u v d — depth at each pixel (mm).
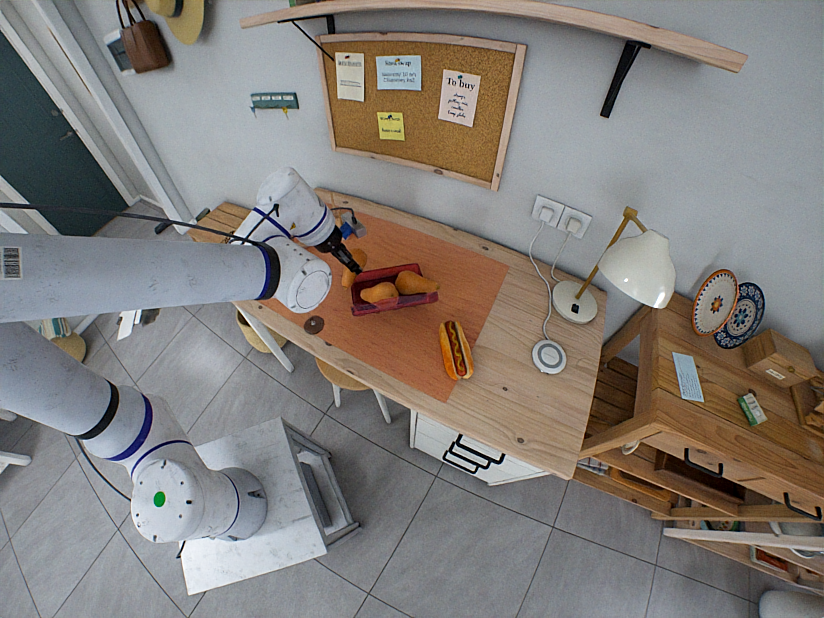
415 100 693
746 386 502
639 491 967
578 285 814
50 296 169
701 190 480
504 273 867
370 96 737
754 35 255
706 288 572
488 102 610
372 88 713
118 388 438
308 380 1449
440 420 624
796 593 598
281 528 590
